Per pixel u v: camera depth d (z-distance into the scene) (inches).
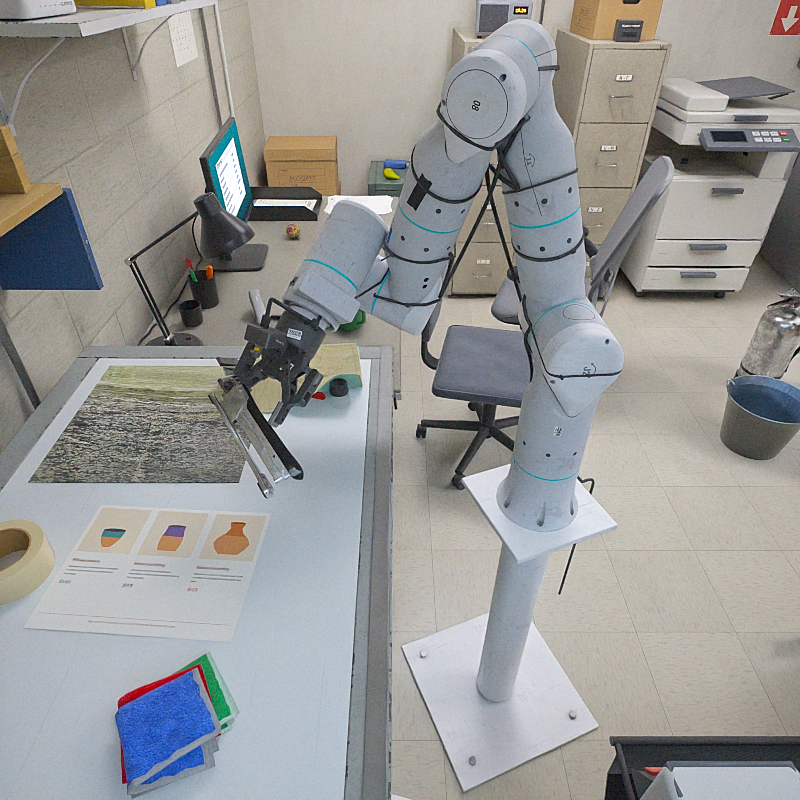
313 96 132.80
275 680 27.60
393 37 125.72
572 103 112.57
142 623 29.87
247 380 34.72
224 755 24.99
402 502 84.68
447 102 26.81
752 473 89.95
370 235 35.03
